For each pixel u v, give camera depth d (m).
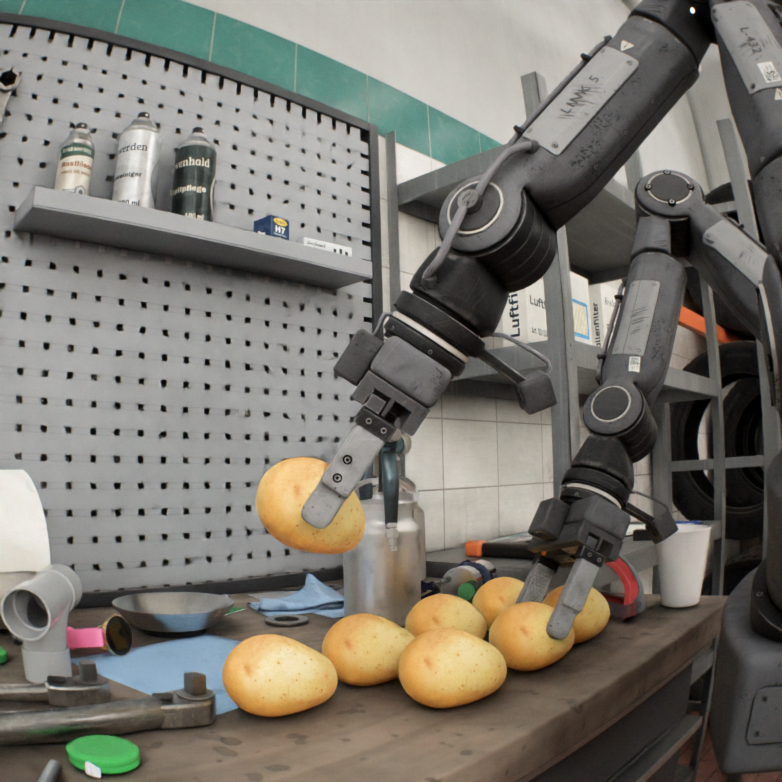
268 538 1.112
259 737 0.444
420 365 0.434
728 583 2.138
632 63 0.414
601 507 0.594
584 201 0.457
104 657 0.631
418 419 0.436
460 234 0.453
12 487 0.689
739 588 0.471
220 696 0.534
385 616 0.803
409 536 0.823
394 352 0.434
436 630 0.517
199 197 0.979
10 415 0.836
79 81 0.924
